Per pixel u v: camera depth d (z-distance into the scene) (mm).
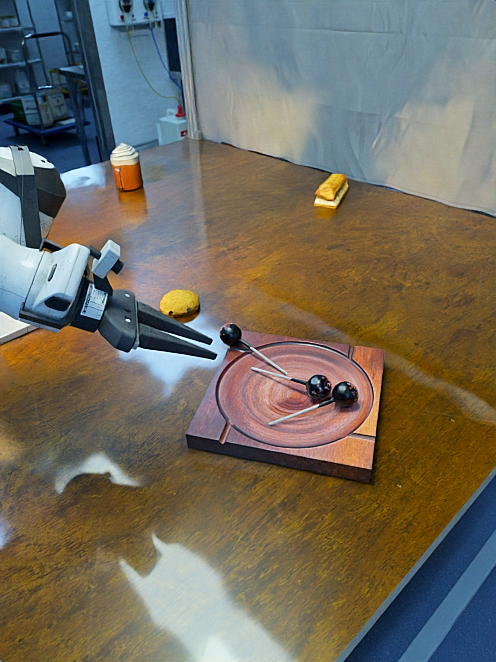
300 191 1490
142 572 573
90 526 623
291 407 757
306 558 578
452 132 1275
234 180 1591
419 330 916
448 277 1060
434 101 1279
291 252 1183
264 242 1231
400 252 1159
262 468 683
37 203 609
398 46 1292
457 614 1159
